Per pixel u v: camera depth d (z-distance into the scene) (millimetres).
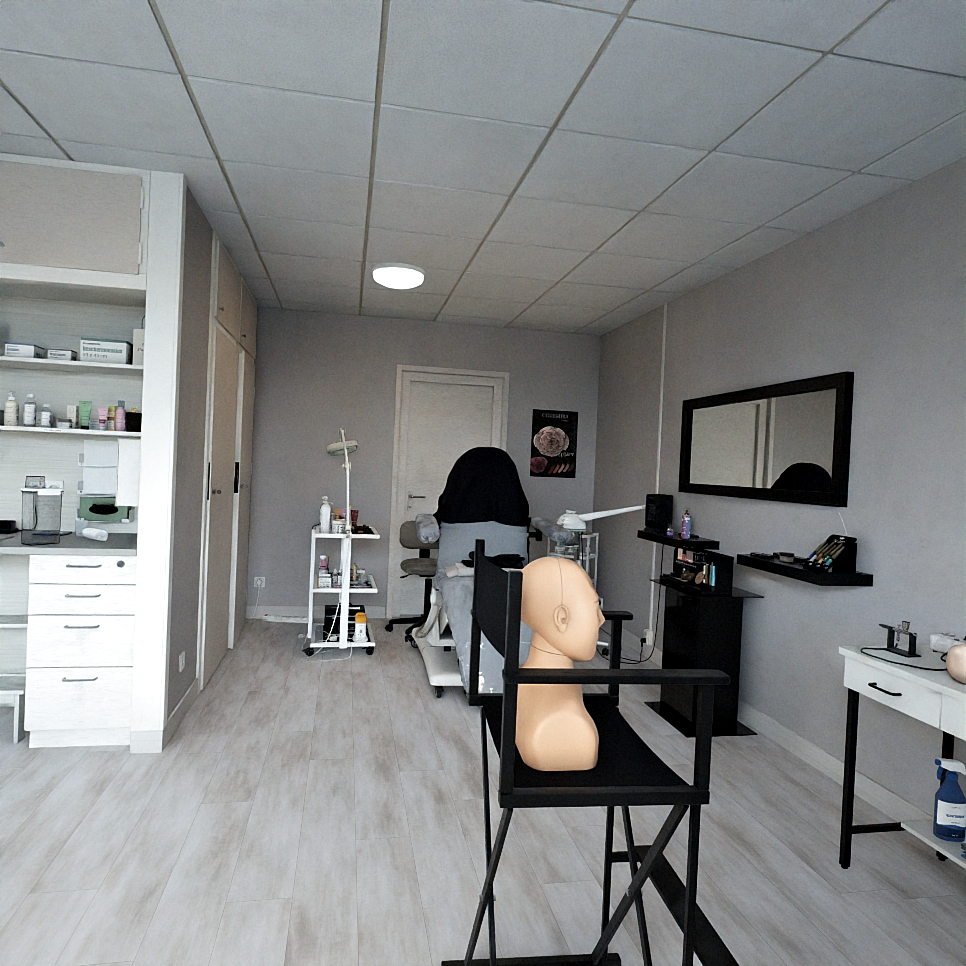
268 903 2014
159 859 2208
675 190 2909
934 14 1754
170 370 2964
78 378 3471
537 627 1467
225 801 2596
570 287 4525
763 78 2067
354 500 5701
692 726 3510
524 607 1459
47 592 2930
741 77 2067
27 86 2298
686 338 4522
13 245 2822
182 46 2035
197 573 3641
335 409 5654
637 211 3172
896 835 2561
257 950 1820
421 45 1979
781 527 3460
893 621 2736
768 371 3620
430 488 5922
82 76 2221
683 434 4425
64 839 2298
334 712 3561
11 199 2817
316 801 2627
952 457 2499
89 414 3261
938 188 2607
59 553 2899
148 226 2937
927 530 2594
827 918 2057
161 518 2972
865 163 2588
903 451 2720
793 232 3342
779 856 2384
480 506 4552
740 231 3360
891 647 2319
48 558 2928
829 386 3096
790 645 3354
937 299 2591
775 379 3558
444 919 1977
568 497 6059
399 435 5810
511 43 1952
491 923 1466
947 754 2389
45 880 2076
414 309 5371
